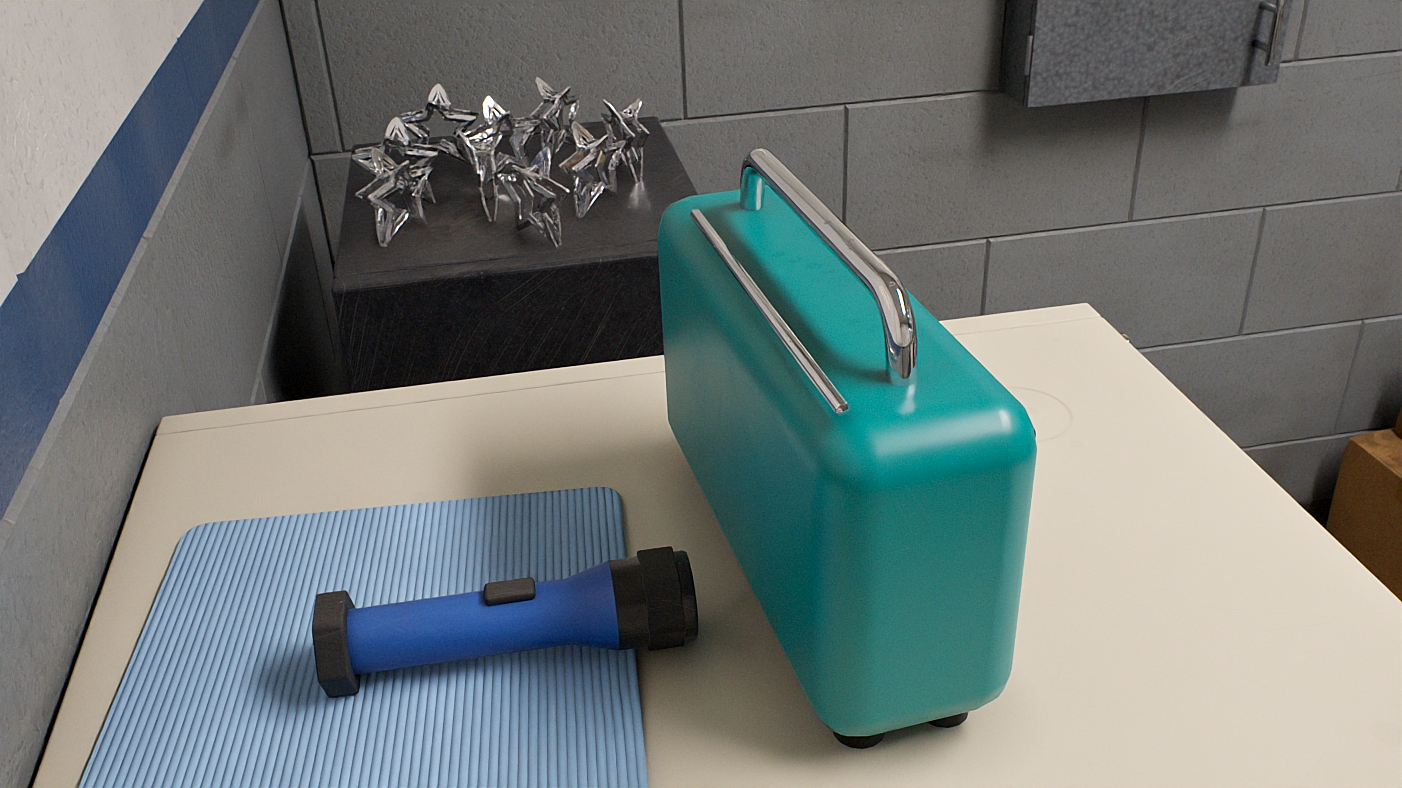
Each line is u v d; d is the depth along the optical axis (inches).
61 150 25.92
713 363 21.88
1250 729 20.19
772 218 23.43
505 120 48.38
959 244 72.04
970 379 18.01
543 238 44.55
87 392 25.67
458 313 42.87
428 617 21.10
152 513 26.54
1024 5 63.62
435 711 21.00
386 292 42.00
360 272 42.64
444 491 26.86
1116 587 23.35
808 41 64.46
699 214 23.05
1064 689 21.12
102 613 23.75
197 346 35.23
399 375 43.58
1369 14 69.80
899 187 69.49
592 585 21.42
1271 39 63.89
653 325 44.51
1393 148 74.40
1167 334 77.88
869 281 18.11
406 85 61.72
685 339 23.74
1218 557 24.00
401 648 20.97
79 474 24.60
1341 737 19.98
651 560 21.74
